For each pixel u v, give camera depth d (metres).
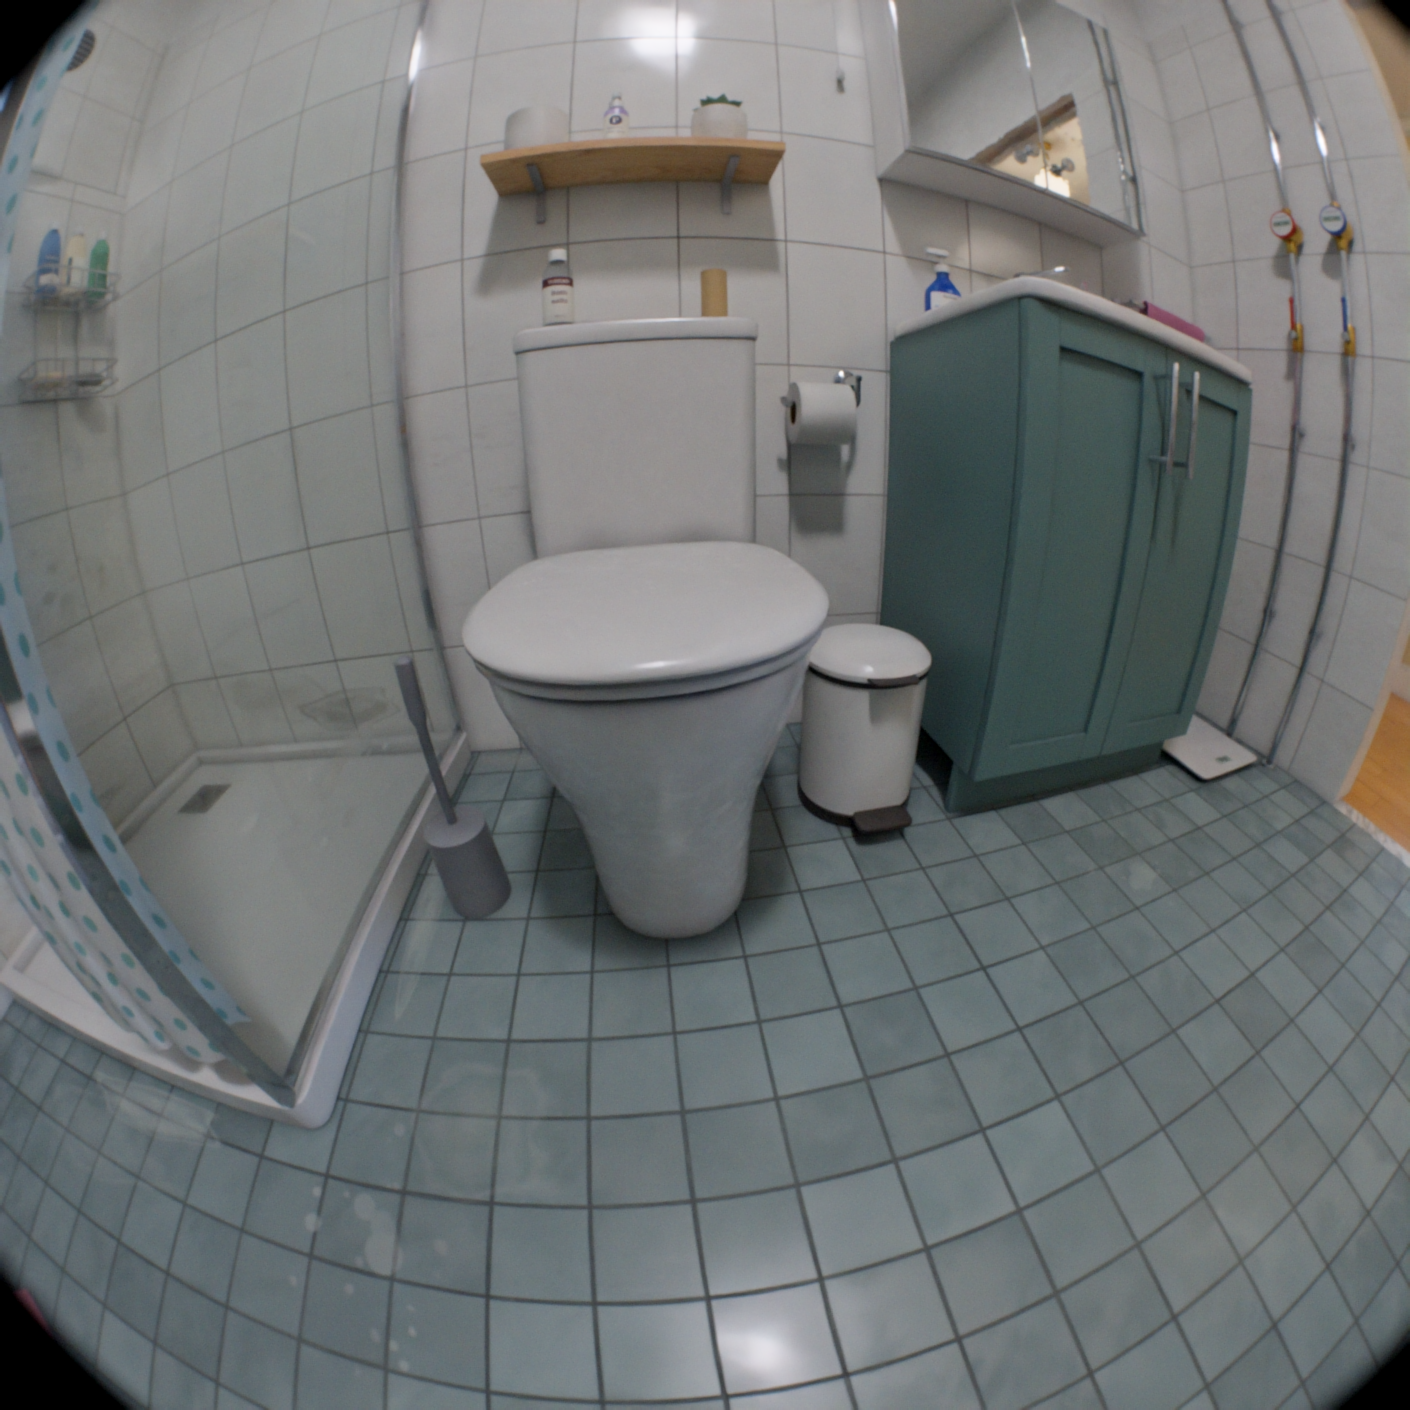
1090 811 0.843
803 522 1.008
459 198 0.635
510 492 0.895
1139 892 0.649
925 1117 0.417
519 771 1.033
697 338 0.690
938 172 0.662
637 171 0.643
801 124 0.659
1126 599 0.699
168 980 0.231
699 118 0.571
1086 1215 0.274
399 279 0.667
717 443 0.758
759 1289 0.270
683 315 0.811
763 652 0.377
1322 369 0.569
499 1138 0.394
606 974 0.606
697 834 0.552
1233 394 0.572
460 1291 0.235
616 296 0.778
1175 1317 0.135
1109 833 0.782
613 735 0.402
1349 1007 0.331
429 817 0.823
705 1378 0.190
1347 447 0.555
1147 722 0.823
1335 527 0.636
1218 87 0.389
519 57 0.505
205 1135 0.275
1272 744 0.895
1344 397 0.538
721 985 0.594
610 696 0.371
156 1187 0.178
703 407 0.732
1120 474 0.618
